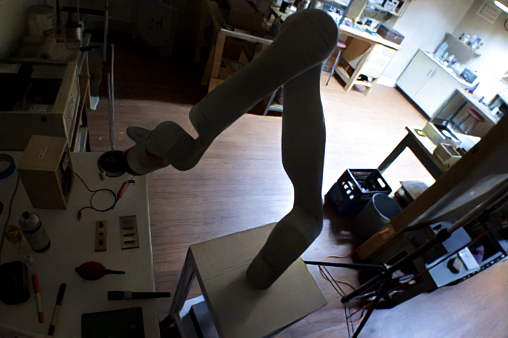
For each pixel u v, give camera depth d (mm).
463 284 2225
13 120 892
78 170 912
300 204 661
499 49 3841
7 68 1024
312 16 400
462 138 2429
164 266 1528
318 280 1800
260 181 2243
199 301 1324
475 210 926
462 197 1609
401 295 1743
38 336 569
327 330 1585
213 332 1159
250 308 776
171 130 493
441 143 1887
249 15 2185
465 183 1426
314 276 1811
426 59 4534
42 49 1351
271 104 2906
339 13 3323
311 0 2115
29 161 667
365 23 3784
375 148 3283
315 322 1596
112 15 2975
